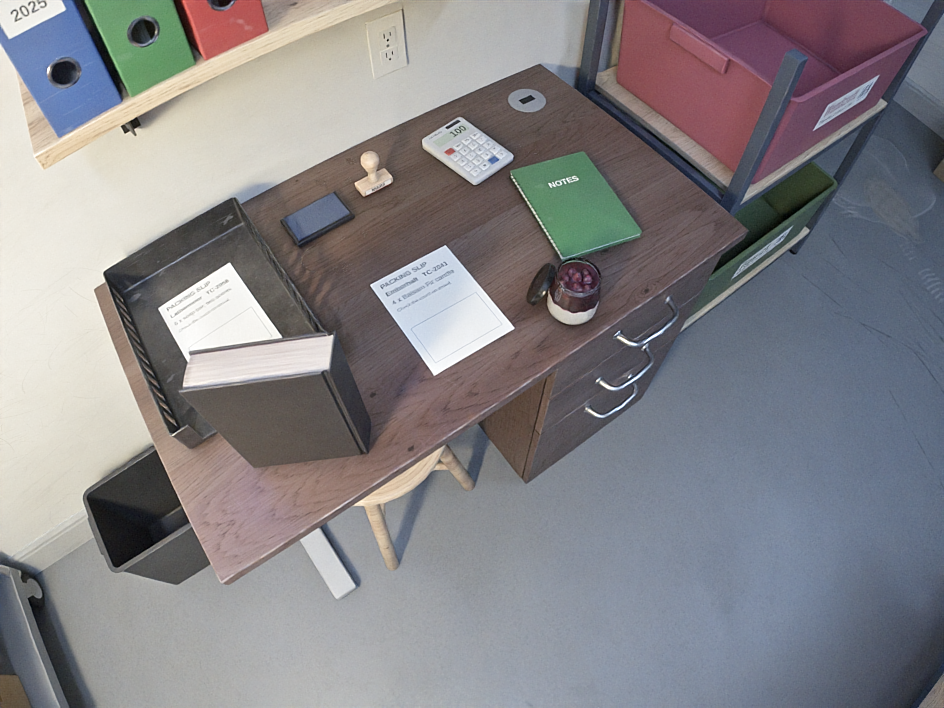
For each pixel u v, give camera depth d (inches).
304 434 27.88
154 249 35.89
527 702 50.28
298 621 53.99
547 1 42.68
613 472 60.95
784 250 68.25
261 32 22.69
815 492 59.05
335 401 25.34
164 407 32.70
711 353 67.53
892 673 48.97
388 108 42.16
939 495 57.90
